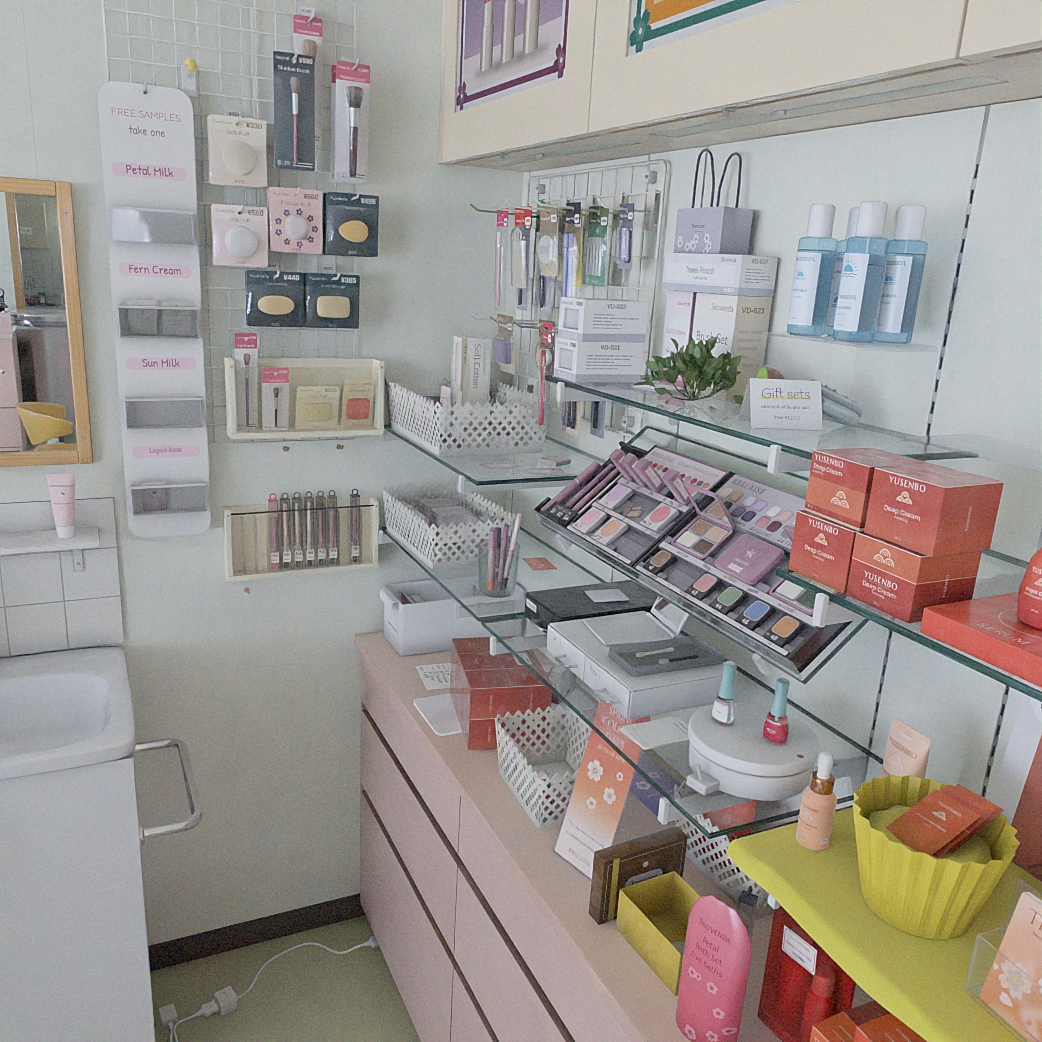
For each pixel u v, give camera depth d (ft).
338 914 7.224
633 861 3.819
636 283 5.051
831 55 2.849
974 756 3.295
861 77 2.753
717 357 4.109
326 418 5.927
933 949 2.633
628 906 3.711
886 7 2.648
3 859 4.647
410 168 5.865
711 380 3.777
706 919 3.196
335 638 6.568
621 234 4.740
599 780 4.148
